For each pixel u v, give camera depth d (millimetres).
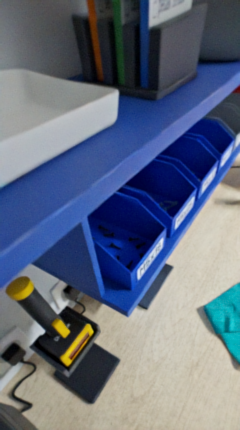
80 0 351
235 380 523
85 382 511
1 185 150
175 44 269
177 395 504
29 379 528
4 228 127
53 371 539
